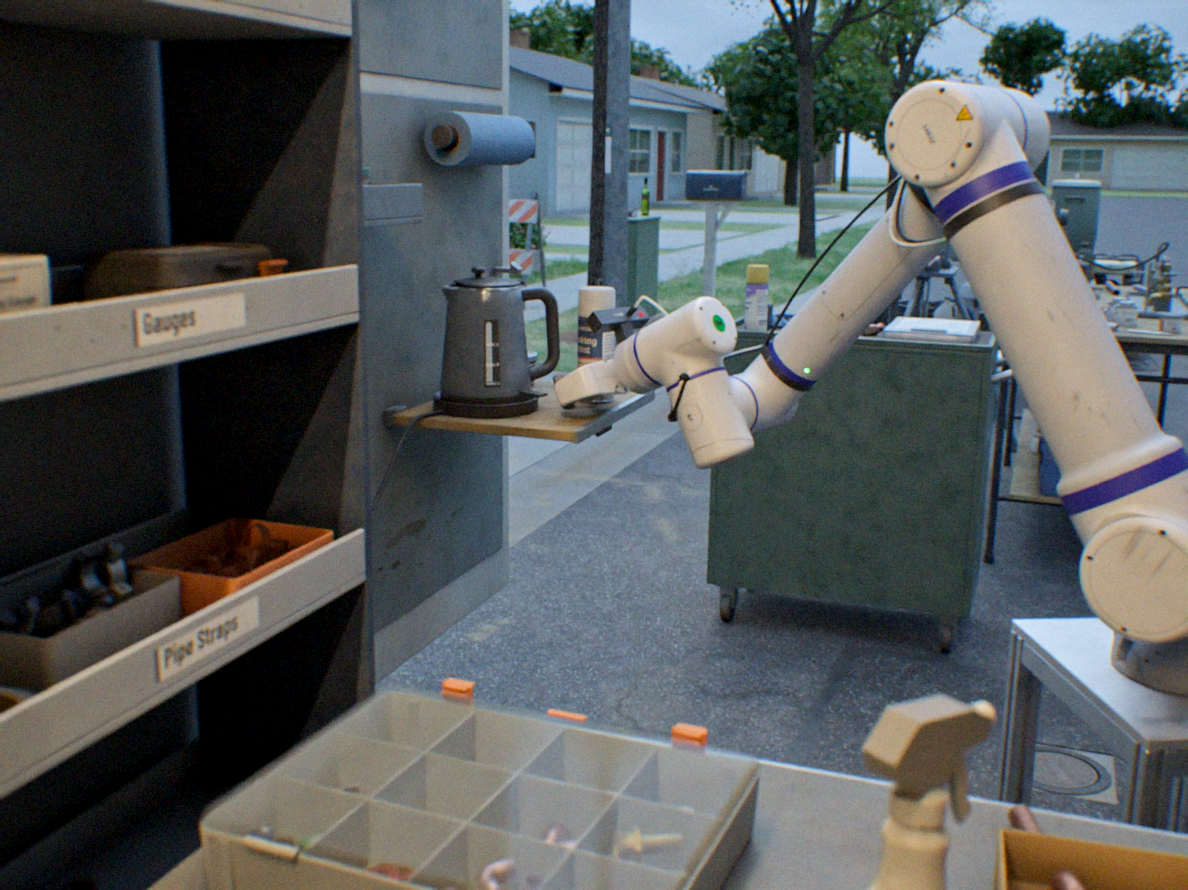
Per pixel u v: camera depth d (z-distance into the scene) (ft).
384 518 7.070
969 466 11.546
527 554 14.901
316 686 4.782
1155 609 4.923
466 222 7.716
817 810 3.937
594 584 13.891
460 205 7.619
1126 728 5.196
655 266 35.970
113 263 3.926
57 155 4.110
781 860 3.653
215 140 4.458
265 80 4.340
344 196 4.323
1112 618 5.038
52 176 4.097
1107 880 3.469
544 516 16.488
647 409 23.609
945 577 11.827
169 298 3.439
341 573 4.433
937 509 11.727
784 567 12.360
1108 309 14.634
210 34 4.159
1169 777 5.072
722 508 12.462
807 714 10.712
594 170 31.508
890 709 2.528
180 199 4.558
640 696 11.024
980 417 11.425
